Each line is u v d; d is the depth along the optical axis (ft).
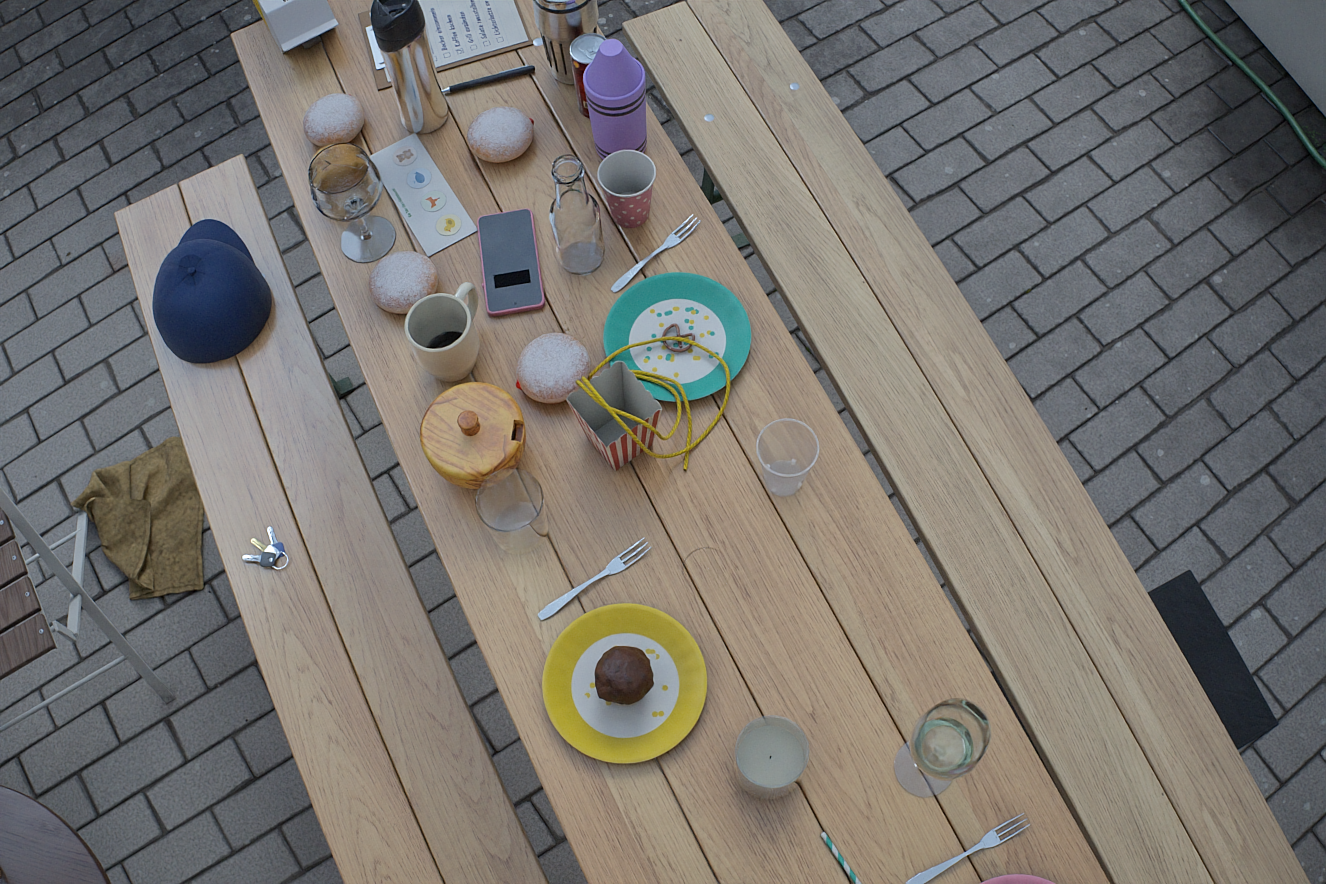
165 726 7.032
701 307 5.189
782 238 6.443
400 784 5.360
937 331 6.194
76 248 8.457
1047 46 8.924
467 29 5.859
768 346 5.107
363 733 5.452
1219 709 6.870
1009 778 4.360
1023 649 5.517
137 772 6.913
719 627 4.635
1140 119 8.632
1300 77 8.572
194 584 7.362
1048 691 5.433
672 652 4.588
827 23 9.047
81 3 9.501
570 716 4.489
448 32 5.856
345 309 5.245
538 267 5.260
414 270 5.151
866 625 4.617
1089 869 4.209
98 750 6.969
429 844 5.244
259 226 6.593
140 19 9.373
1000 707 4.469
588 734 4.462
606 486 4.877
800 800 4.359
